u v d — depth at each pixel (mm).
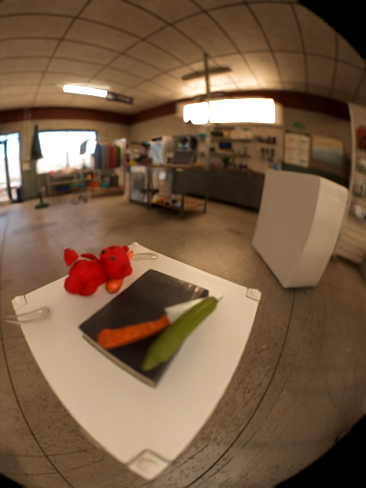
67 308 324
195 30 1049
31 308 305
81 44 1313
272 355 545
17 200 4085
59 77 2237
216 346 246
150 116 5198
